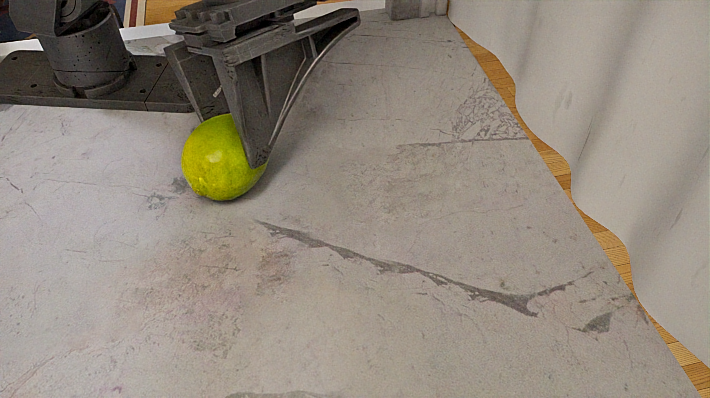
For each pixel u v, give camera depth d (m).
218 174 0.356
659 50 0.286
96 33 0.434
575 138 0.399
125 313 0.331
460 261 0.354
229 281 0.346
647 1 0.290
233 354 0.312
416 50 0.524
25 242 0.370
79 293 0.342
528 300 0.334
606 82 0.348
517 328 0.321
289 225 0.377
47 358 0.312
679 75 0.283
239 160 0.359
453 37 0.539
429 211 0.384
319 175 0.410
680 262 0.292
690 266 0.287
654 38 0.286
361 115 0.458
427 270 0.350
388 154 0.425
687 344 0.309
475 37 0.530
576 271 0.348
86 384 0.301
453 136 0.438
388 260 0.356
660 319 0.319
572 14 0.362
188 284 0.345
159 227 0.378
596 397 0.292
